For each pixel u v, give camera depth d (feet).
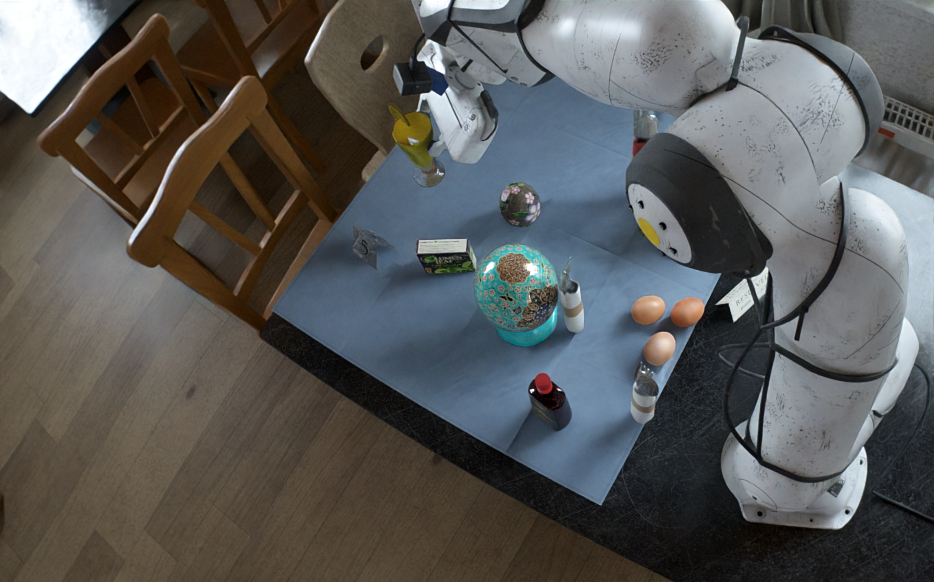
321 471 5.564
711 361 3.460
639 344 3.519
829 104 1.516
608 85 1.746
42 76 4.881
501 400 3.392
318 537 5.264
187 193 3.779
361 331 3.599
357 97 4.795
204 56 6.144
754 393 3.364
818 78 1.534
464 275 3.751
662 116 4.256
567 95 4.367
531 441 3.282
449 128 2.991
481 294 3.137
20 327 6.286
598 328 3.572
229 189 7.121
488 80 2.893
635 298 3.650
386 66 4.960
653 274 3.716
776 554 2.955
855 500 3.029
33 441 5.600
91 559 5.020
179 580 4.989
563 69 1.908
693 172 1.442
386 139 5.210
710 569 2.938
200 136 3.788
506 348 3.532
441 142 3.067
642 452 3.240
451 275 3.754
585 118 4.267
